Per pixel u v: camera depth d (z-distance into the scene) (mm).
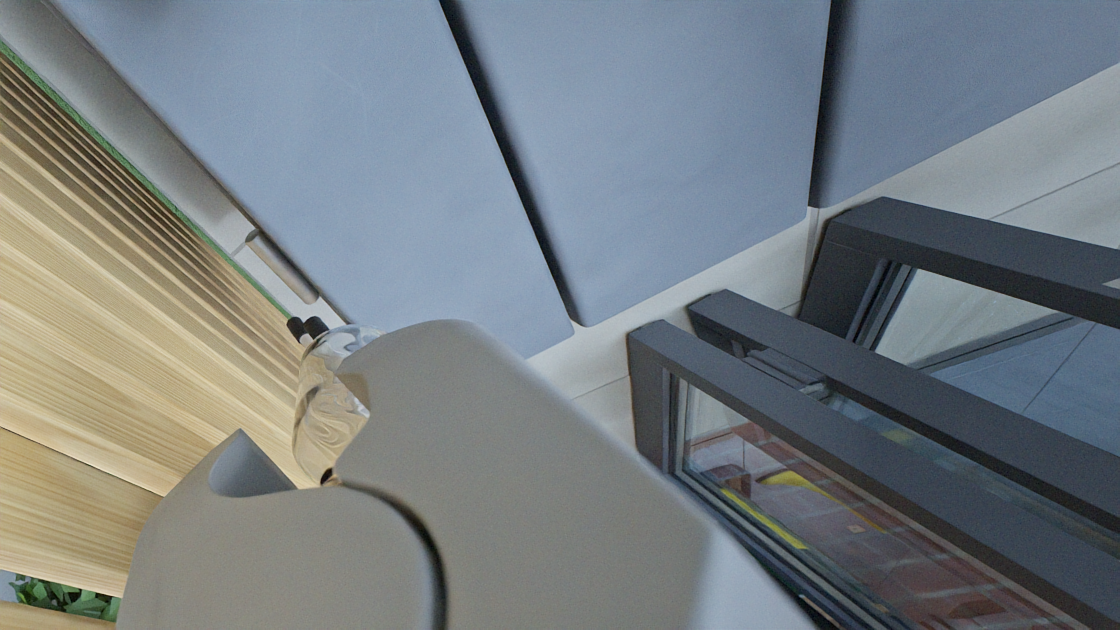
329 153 204
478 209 227
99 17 165
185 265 495
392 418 55
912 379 681
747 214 233
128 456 179
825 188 225
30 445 142
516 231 237
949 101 195
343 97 187
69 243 280
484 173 213
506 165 212
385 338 97
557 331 294
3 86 434
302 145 201
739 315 856
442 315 280
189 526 77
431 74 181
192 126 194
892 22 173
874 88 190
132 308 288
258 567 51
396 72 181
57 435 166
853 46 179
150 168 689
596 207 228
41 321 196
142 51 173
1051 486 574
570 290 271
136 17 165
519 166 214
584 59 179
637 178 217
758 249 833
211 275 572
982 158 715
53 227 277
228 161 205
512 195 222
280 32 170
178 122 192
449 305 274
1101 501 546
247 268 833
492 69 181
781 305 941
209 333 379
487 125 197
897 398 686
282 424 365
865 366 720
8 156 306
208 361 331
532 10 167
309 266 250
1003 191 759
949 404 650
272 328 651
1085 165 728
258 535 57
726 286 898
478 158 207
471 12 167
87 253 291
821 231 808
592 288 267
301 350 724
